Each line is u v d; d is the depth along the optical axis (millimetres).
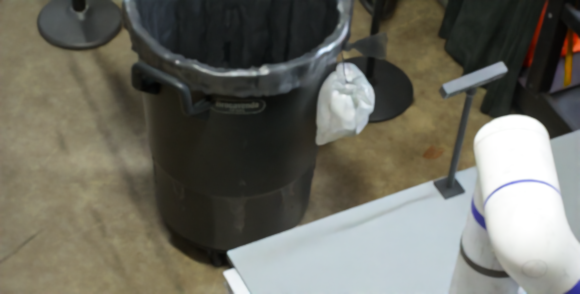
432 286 2830
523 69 4347
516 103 4441
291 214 3715
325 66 3231
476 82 2761
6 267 3789
